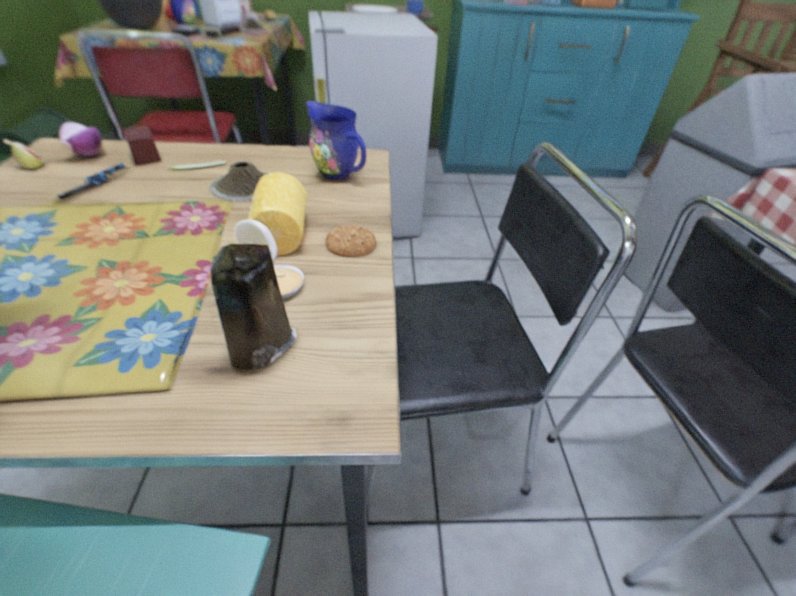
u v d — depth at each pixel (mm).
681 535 899
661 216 1737
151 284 614
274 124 2850
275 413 469
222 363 517
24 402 463
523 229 923
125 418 455
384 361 532
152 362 496
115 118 1670
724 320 757
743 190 1107
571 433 1344
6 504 495
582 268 721
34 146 946
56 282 607
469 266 1980
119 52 1513
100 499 1123
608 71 2327
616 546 1101
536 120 2485
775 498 1218
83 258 651
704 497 1210
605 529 1131
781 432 835
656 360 964
